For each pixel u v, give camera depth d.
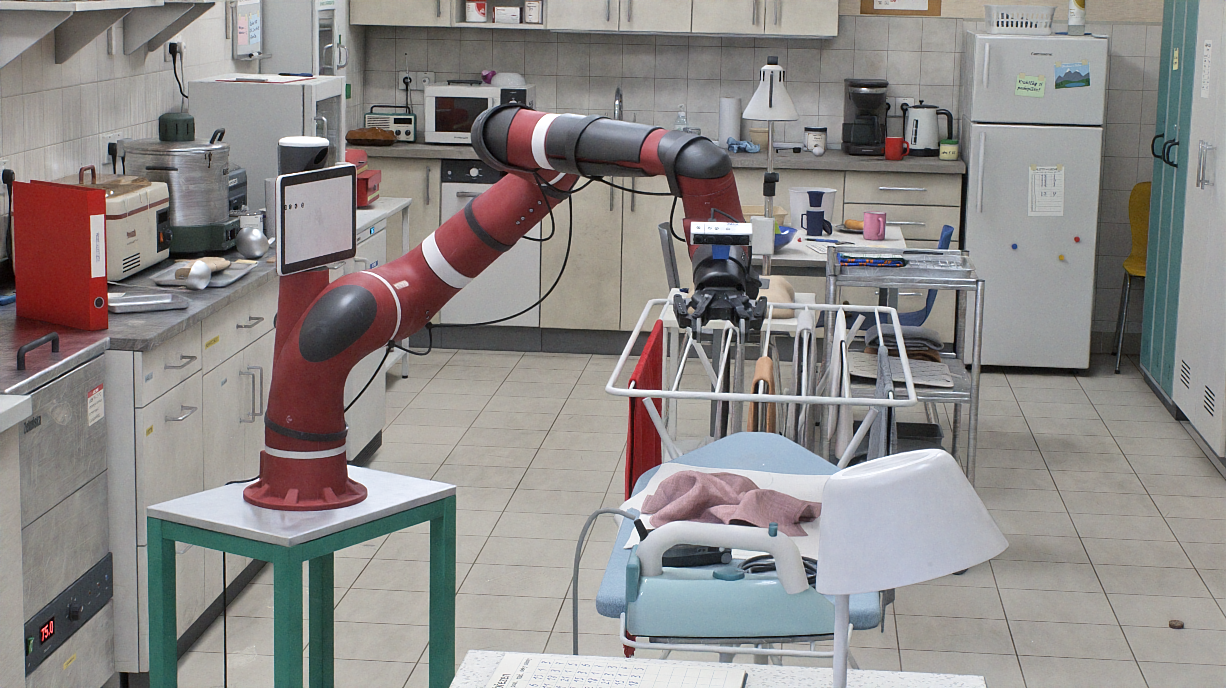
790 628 2.737
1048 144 9.076
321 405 3.565
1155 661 5.474
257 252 6.033
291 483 3.588
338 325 3.517
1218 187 7.566
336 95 7.203
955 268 6.351
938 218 9.230
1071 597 6.014
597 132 3.295
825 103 9.755
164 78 6.881
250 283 5.641
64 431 4.464
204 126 6.895
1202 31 7.991
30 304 4.994
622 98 9.723
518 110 3.421
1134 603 5.970
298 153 3.522
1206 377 7.657
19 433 4.207
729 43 9.750
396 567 6.168
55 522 4.430
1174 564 6.370
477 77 9.885
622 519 3.294
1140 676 5.356
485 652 2.678
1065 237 9.137
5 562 4.023
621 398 8.602
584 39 9.809
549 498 6.990
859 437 3.921
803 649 5.509
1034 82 9.037
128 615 4.904
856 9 9.682
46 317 4.959
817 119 9.771
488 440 7.807
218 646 5.436
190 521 3.517
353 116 9.749
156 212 5.785
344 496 3.625
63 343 4.637
